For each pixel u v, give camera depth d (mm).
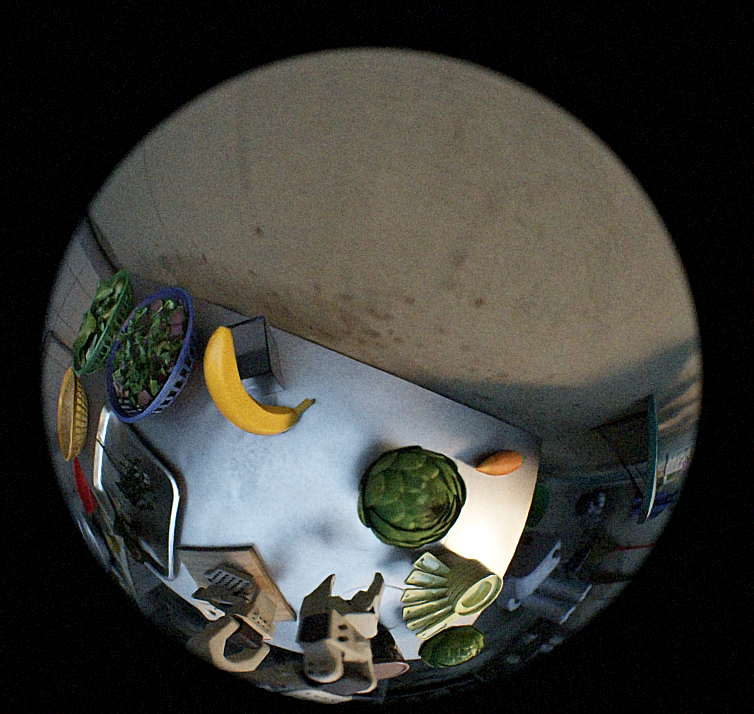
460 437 307
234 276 247
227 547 180
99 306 141
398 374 363
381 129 60
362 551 222
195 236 174
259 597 119
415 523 136
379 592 128
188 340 199
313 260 189
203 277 267
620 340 99
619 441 233
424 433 299
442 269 154
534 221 80
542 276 113
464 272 147
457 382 314
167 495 179
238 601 104
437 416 312
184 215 135
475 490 280
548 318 142
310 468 254
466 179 79
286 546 206
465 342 225
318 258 185
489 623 570
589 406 208
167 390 174
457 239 123
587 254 71
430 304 195
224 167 84
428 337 244
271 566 186
